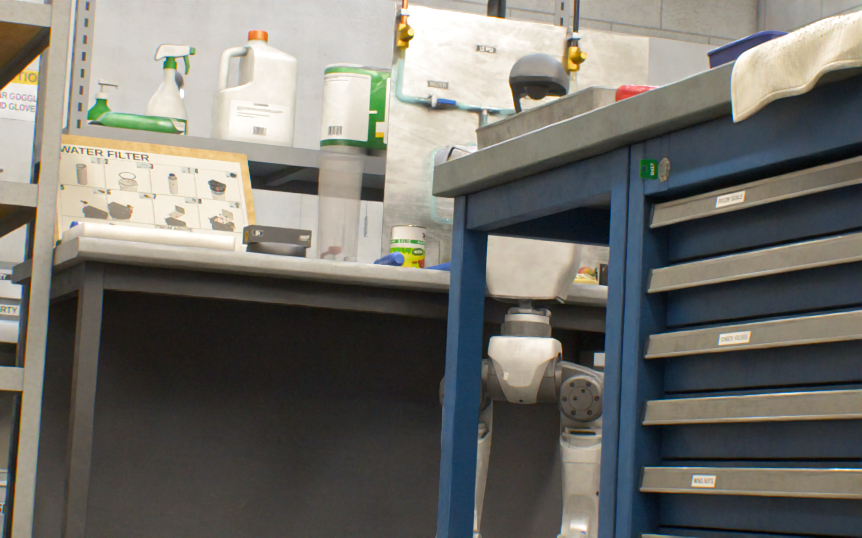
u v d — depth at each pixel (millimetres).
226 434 4695
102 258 3990
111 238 4025
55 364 4578
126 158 4662
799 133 2145
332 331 4806
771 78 2104
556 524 4950
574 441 4058
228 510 4679
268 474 4719
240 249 4490
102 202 4556
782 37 2124
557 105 2760
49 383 4569
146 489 4620
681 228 2439
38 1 7141
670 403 2372
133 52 7238
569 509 4056
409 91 4664
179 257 4031
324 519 4754
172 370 4667
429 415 4867
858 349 2067
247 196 4708
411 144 4653
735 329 2251
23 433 4121
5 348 6932
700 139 2343
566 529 4056
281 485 4727
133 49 7239
